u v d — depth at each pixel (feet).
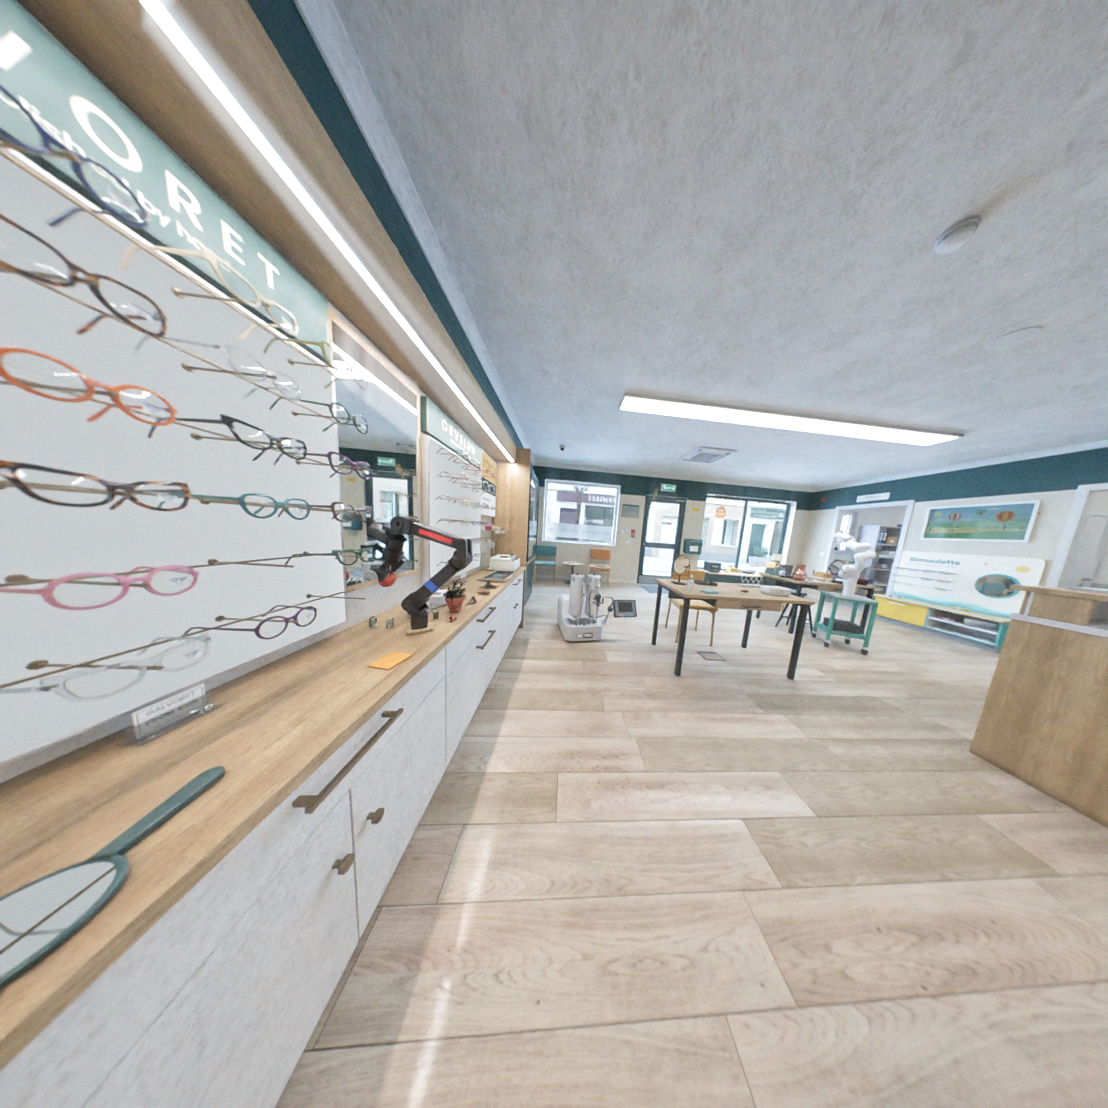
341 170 1.855
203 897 1.059
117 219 1.350
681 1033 1.870
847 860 2.995
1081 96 2.432
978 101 2.500
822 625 9.970
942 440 9.513
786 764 4.252
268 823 1.287
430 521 4.468
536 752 4.122
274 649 2.148
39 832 1.018
